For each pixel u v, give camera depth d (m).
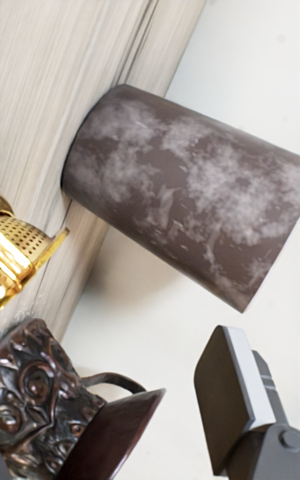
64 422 0.327
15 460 0.319
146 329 0.464
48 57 0.215
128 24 0.268
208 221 0.262
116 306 0.467
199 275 0.280
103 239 0.442
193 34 0.375
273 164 0.265
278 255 0.253
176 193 0.266
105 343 0.483
